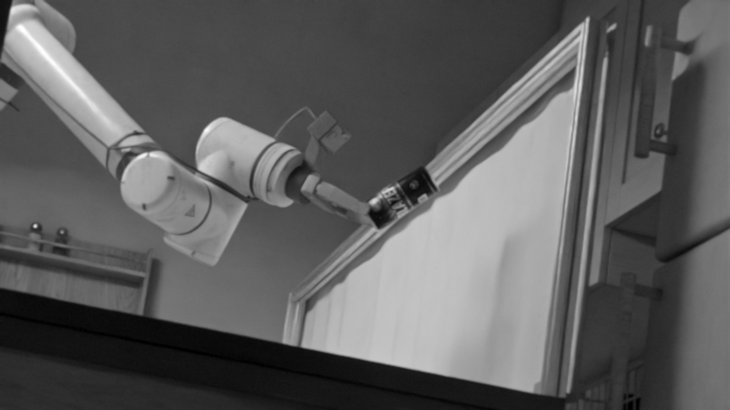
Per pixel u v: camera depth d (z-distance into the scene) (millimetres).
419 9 5774
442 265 3602
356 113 5643
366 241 4102
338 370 2685
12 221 5308
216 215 3266
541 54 4853
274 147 3280
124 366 2621
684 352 2723
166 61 5532
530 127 3231
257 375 2665
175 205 3167
